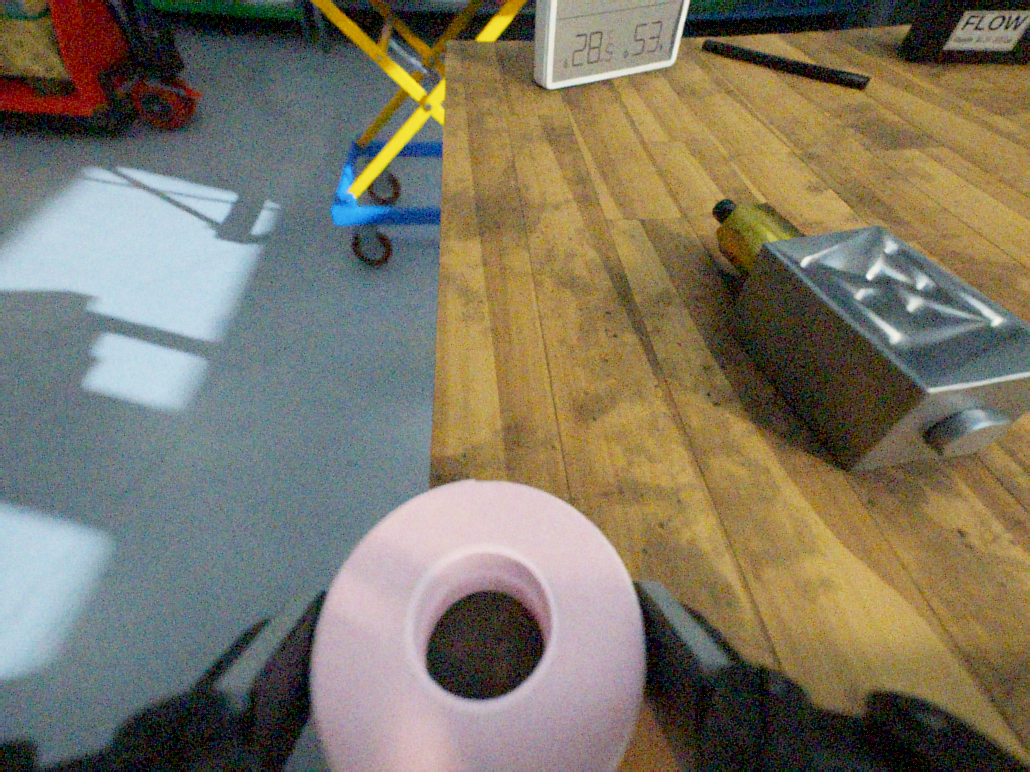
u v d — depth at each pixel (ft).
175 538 3.452
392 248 5.846
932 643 0.440
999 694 0.419
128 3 10.855
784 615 0.448
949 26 1.371
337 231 6.045
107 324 4.832
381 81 9.390
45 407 4.172
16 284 5.169
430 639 0.426
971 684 0.422
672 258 0.816
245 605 3.170
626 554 0.478
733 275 0.787
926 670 0.426
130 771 0.215
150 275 5.345
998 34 1.362
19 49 6.554
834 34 1.616
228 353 4.621
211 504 3.617
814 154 1.073
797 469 0.548
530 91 1.302
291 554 3.379
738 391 0.623
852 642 0.437
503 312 0.716
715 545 0.487
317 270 5.511
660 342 0.680
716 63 1.456
